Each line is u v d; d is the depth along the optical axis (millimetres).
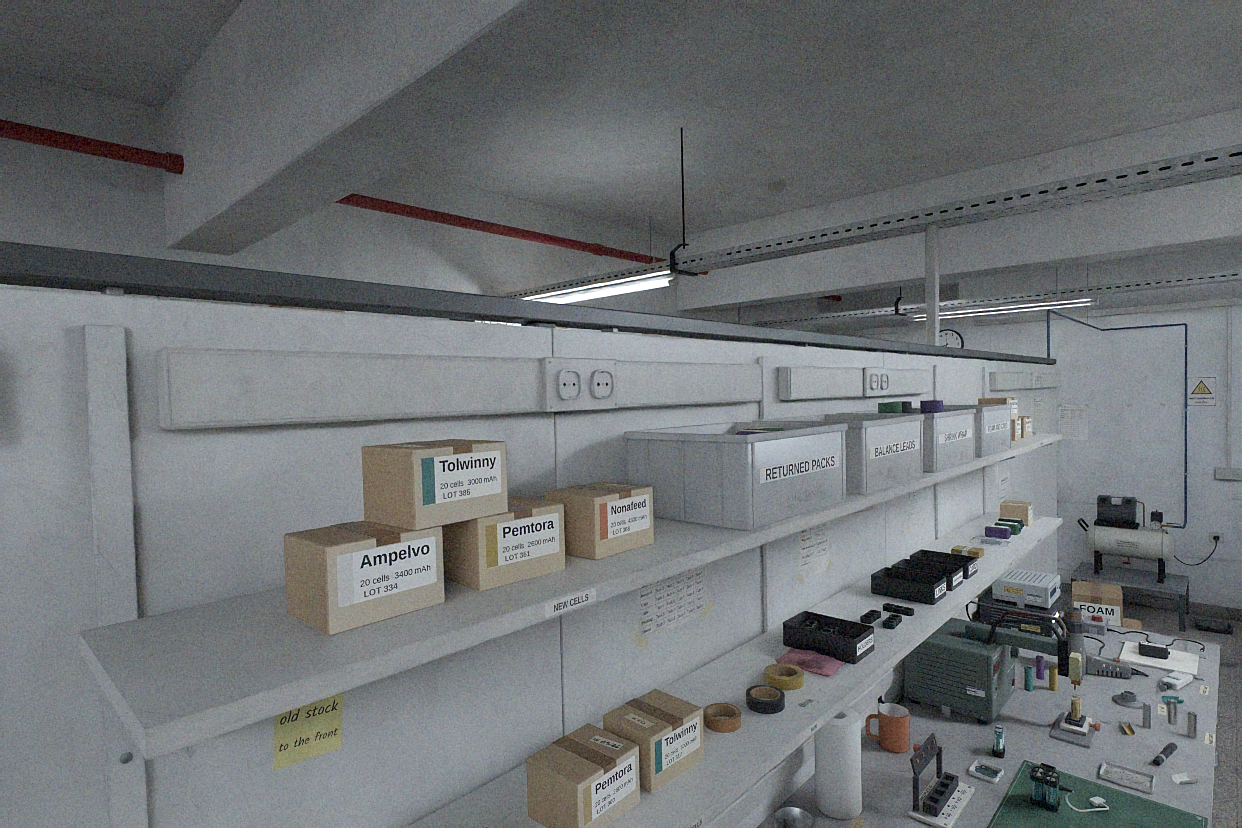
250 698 454
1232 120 3075
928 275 2378
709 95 2805
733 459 954
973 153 3585
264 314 716
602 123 3068
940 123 3164
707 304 5174
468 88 1424
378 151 1773
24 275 575
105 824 616
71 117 2580
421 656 549
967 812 1439
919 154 3580
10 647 568
